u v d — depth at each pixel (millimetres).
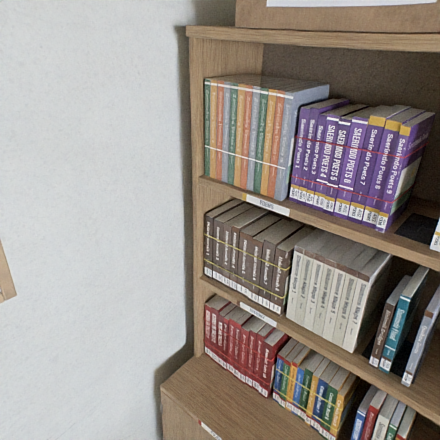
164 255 1094
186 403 1125
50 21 667
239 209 1073
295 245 880
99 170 832
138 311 1086
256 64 1010
